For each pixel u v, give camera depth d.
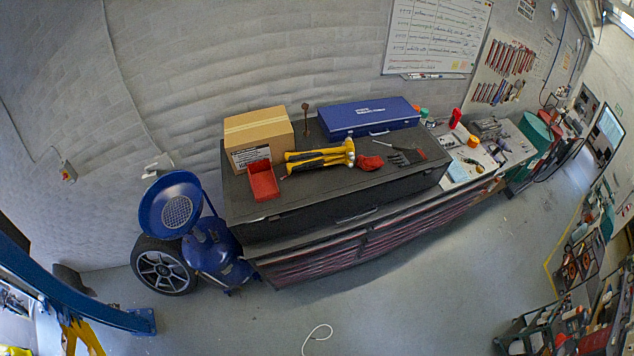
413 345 1.558
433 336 1.592
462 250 2.118
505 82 1.578
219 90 0.988
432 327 1.649
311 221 1.077
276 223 0.975
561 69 1.817
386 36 1.042
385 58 1.154
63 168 0.666
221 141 1.166
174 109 0.950
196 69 0.854
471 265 2.006
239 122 0.982
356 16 0.919
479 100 1.682
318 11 0.851
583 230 1.651
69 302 0.509
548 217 2.325
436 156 1.140
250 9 0.741
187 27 0.682
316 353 1.537
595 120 2.190
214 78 0.929
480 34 1.145
